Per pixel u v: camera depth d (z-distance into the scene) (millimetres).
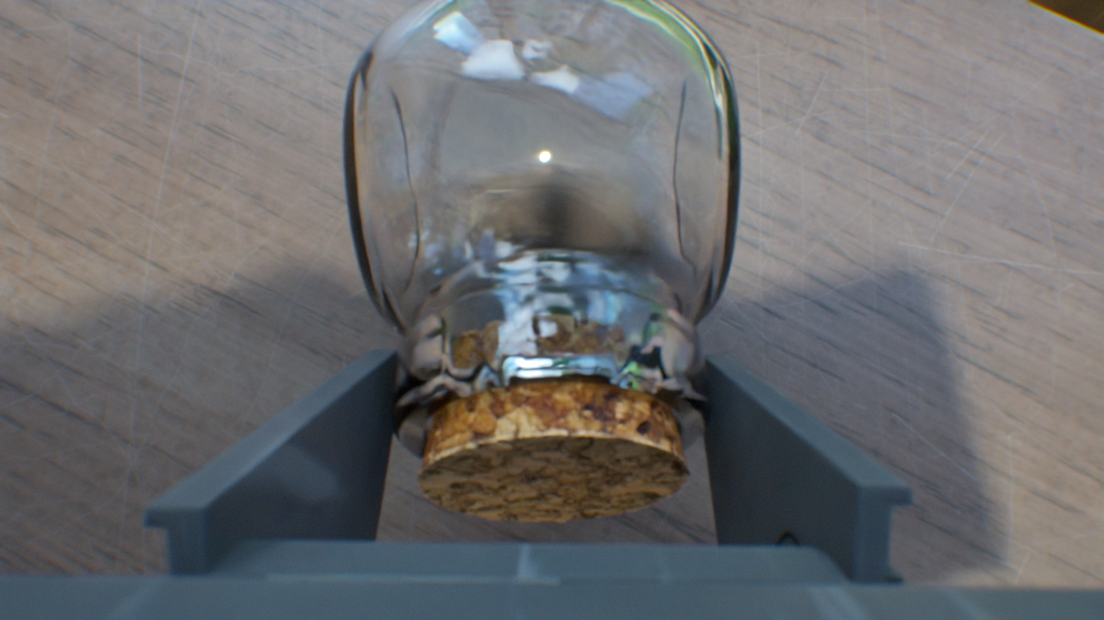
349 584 53
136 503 188
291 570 63
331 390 105
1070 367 194
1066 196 202
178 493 65
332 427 98
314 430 91
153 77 206
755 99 206
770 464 98
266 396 192
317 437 92
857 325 196
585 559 67
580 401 115
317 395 102
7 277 197
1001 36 209
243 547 68
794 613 51
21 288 196
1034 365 194
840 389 193
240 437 190
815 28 209
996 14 210
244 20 209
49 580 53
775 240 199
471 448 115
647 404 121
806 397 193
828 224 200
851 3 211
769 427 99
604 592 53
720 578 64
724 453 123
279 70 207
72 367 193
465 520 187
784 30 209
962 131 205
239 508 69
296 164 202
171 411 191
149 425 191
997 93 206
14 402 192
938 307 197
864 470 75
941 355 195
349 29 209
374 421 123
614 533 187
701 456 190
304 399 100
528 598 52
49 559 185
